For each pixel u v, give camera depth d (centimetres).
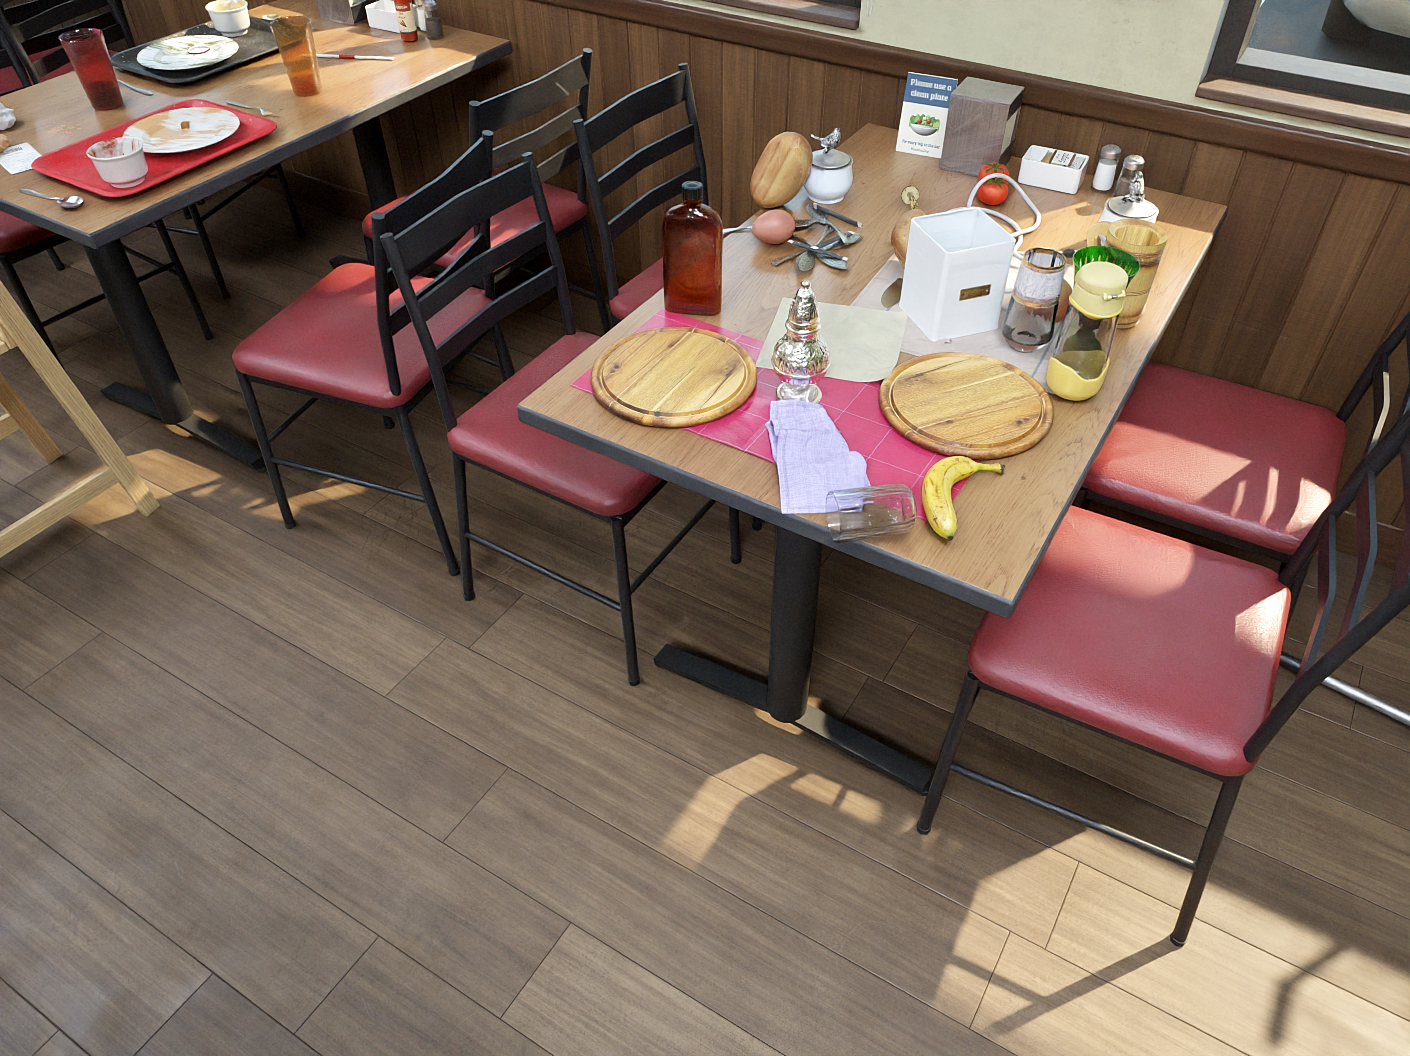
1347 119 185.4
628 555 235.0
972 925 172.2
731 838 183.7
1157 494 178.9
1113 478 181.5
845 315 170.1
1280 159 195.6
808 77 235.7
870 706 204.5
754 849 182.2
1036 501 137.4
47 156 210.4
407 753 196.6
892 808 188.1
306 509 246.2
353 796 189.8
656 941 170.2
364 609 223.1
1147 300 166.1
